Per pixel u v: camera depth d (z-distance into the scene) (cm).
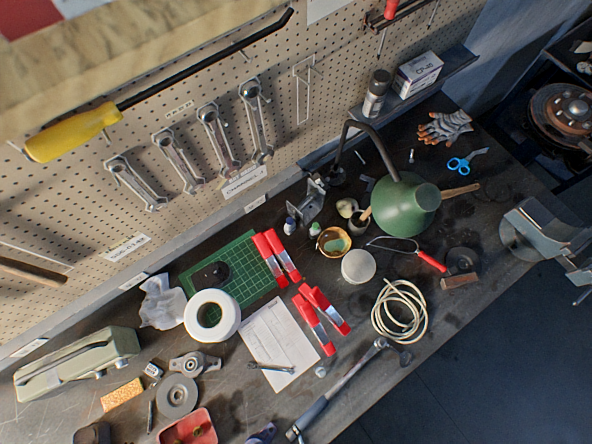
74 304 102.8
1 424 102.1
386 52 98.4
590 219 222.9
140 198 82.5
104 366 99.3
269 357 109.2
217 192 102.7
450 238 123.9
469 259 120.3
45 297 91.2
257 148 96.9
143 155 71.8
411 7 81.3
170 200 90.9
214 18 28.9
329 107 103.4
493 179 132.7
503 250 122.4
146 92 56.7
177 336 111.4
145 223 92.3
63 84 25.6
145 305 110.3
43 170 59.8
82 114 53.9
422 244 123.1
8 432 101.4
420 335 111.2
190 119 71.8
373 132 76.5
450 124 139.0
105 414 103.2
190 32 28.5
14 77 25.7
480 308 115.0
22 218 65.4
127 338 102.9
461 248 121.5
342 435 178.4
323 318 113.6
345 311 114.5
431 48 113.7
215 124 75.8
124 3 28.6
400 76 108.8
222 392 105.5
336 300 115.8
